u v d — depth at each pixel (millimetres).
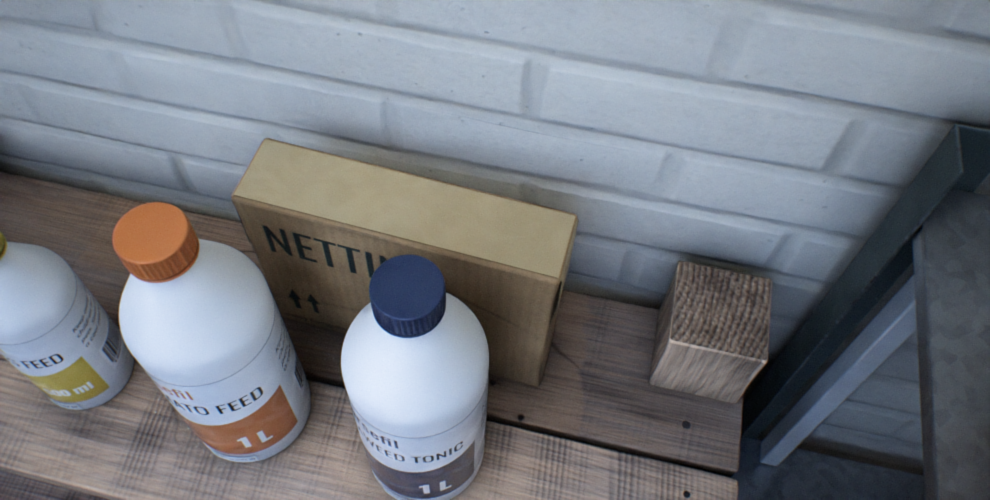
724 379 619
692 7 456
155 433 626
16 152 759
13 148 754
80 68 628
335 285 602
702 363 606
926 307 450
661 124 533
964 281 458
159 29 570
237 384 503
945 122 483
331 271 585
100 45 602
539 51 509
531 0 475
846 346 708
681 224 620
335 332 675
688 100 511
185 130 665
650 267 677
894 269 572
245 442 575
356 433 629
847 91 477
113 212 733
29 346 539
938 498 393
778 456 820
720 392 638
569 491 609
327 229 536
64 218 729
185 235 426
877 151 512
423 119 587
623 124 542
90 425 628
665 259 663
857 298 552
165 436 625
